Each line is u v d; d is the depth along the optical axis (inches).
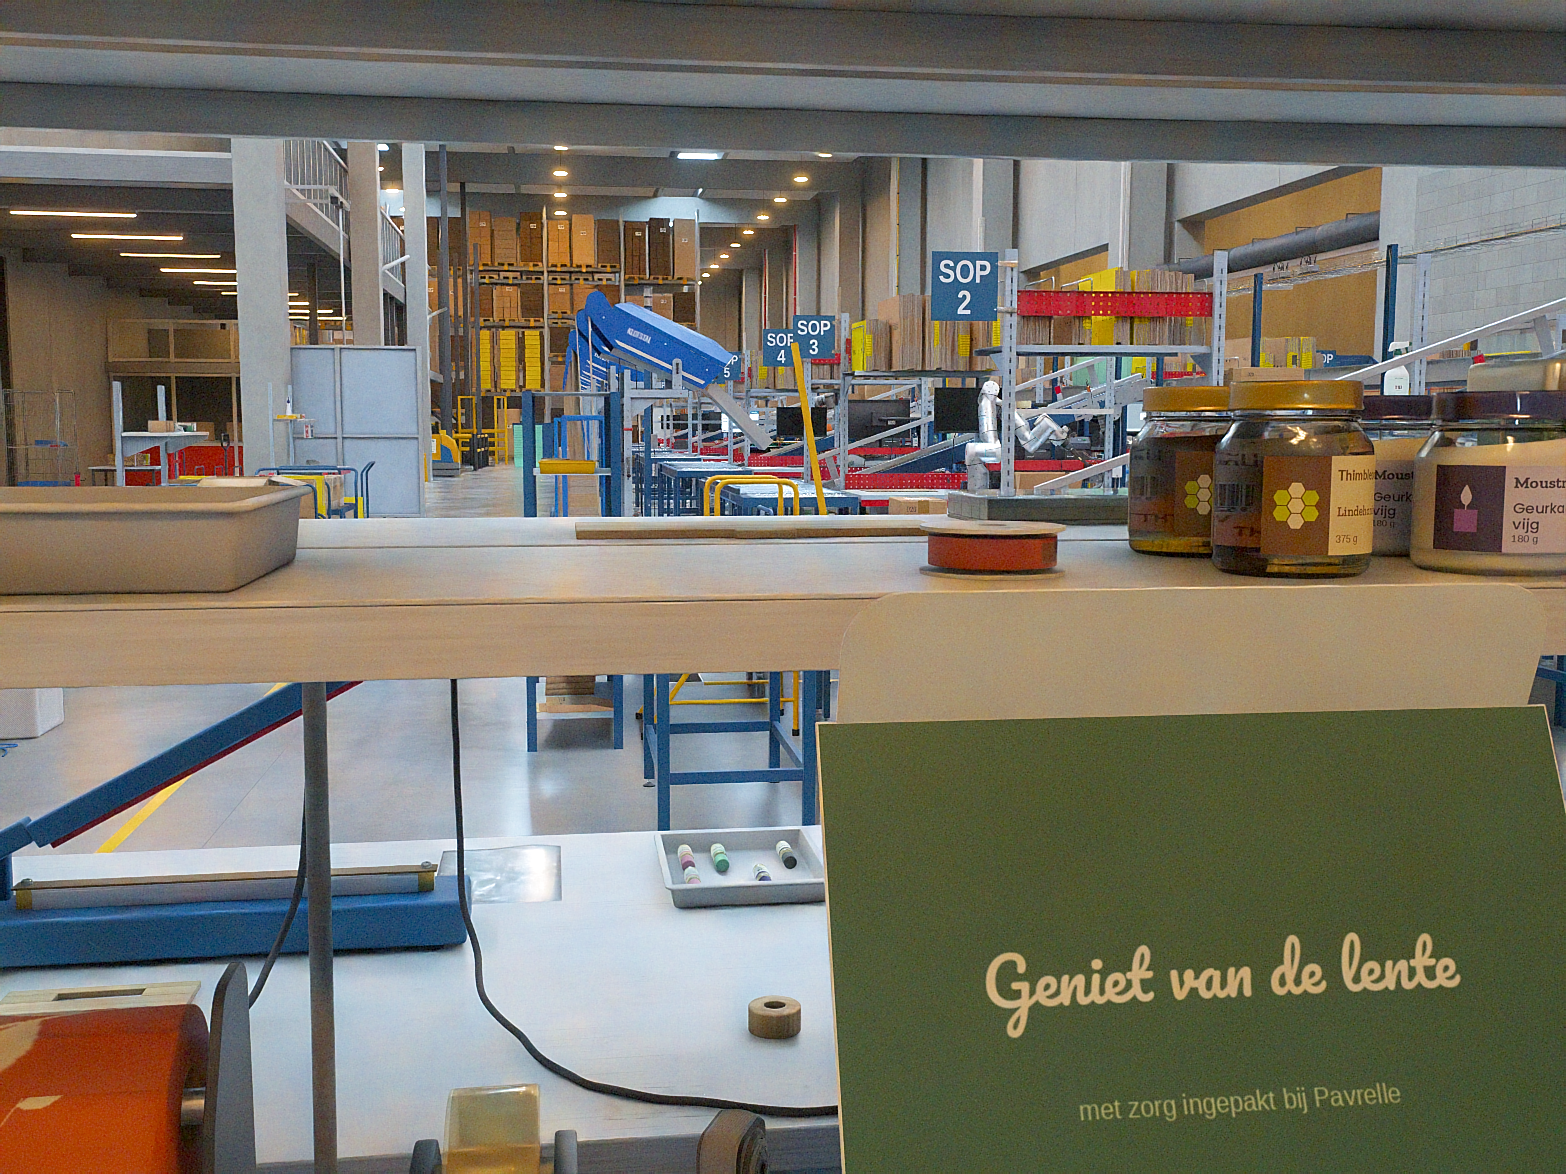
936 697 24.36
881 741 24.31
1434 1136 23.68
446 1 34.49
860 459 643.85
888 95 45.07
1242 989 23.94
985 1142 22.79
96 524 26.05
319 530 41.82
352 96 45.24
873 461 652.25
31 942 52.46
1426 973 24.40
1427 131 49.96
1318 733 25.31
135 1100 28.81
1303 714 25.37
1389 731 25.48
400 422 682.87
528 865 65.00
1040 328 270.67
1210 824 24.63
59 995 50.12
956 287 265.32
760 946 54.98
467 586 27.64
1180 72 36.99
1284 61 37.32
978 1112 22.90
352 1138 40.40
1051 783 24.48
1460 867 24.97
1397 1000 24.21
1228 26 37.05
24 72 42.76
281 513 30.55
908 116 47.57
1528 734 25.79
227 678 25.42
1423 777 25.33
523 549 35.68
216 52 35.11
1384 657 25.18
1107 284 275.59
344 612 25.57
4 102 43.96
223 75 42.85
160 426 354.81
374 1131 40.79
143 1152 28.23
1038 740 24.65
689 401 923.14
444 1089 43.30
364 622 25.64
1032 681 24.48
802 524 40.96
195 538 26.32
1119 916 24.01
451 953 54.29
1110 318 274.25
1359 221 811.76
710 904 59.37
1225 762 24.96
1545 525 29.29
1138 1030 23.55
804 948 54.77
